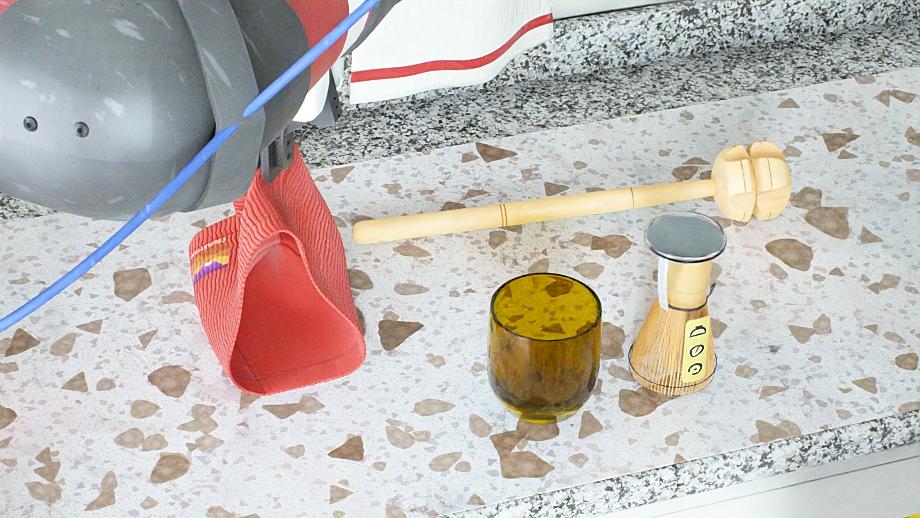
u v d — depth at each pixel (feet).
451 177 5.122
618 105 5.434
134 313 4.634
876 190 5.101
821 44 5.726
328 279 4.405
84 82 2.342
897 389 4.445
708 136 5.302
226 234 4.652
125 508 4.095
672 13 5.556
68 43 2.351
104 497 4.121
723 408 4.383
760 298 4.716
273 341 4.545
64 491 4.134
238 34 2.411
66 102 2.346
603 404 4.389
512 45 5.262
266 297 4.679
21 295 4.684
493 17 5.127
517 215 4.864
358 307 4.665
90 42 2.349
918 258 4.858
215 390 4.409
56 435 4.278
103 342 4.543
